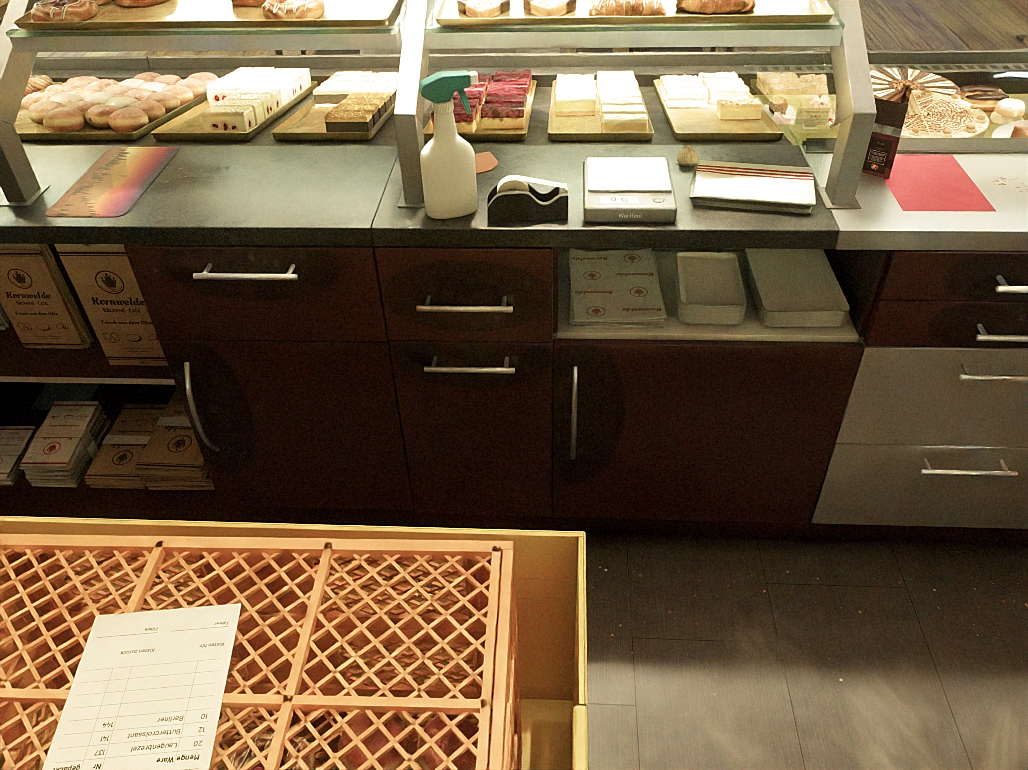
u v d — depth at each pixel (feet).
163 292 5.505
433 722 3.496
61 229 5.240
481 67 7.908
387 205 5.321
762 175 5.312
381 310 5.500
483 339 5.606
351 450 6.362
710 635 6.349
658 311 5.666
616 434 6.098
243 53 16.730
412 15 5.238
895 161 5.601
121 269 5.842
